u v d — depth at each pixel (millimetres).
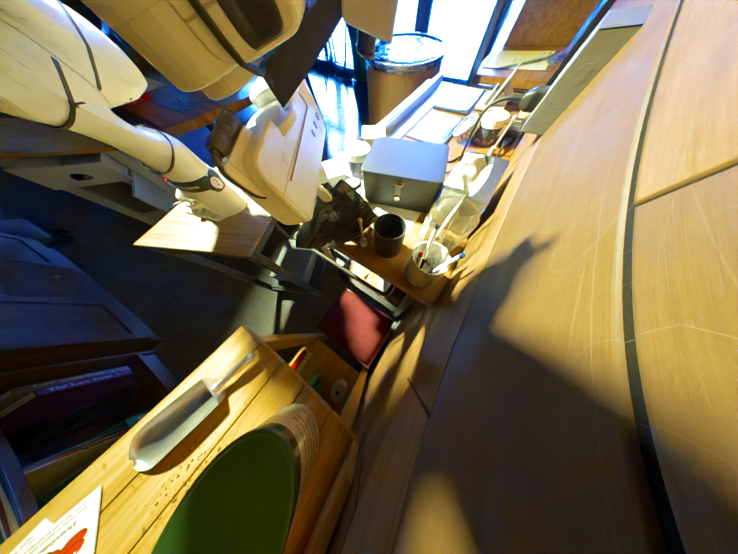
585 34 708
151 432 371
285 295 1285
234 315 1224
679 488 53
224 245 590
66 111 379
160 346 1152
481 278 218
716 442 52
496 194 447
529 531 71
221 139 123
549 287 112
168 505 344
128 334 1058
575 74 315
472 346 153
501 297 153
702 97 114
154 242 599
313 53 129
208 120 1101
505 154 619
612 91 216
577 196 143
